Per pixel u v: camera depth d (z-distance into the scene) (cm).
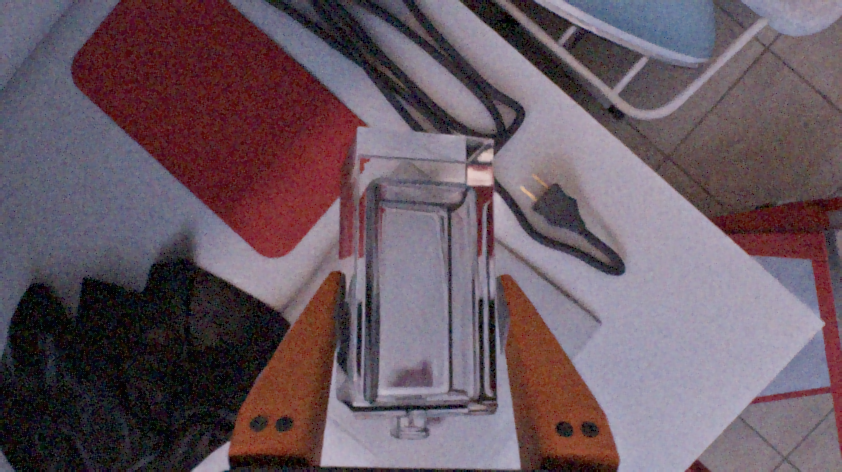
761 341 42.4
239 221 44.7
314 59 44.3
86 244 45.8
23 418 46.2
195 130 44.9
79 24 45.5
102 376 41.3
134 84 45.1
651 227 42.8
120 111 45.2
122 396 42.4
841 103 128.2
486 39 43.4
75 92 45.6
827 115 128.4
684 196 130.9
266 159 44.5
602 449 13.5
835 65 128.1
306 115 44.2
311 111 44.2
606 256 43.1
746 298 42.4
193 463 44.5
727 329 42.5
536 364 16.0
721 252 42.5
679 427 42.9
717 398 42.7
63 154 45.8
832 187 128.6
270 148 44.5
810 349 98.7
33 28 44.1
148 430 41.4
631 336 43.0
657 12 39.5
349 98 44.1
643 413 43.1
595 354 43.2
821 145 128.6
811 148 128.8
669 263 42.8
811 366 98.8
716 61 45.1
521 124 42.5
